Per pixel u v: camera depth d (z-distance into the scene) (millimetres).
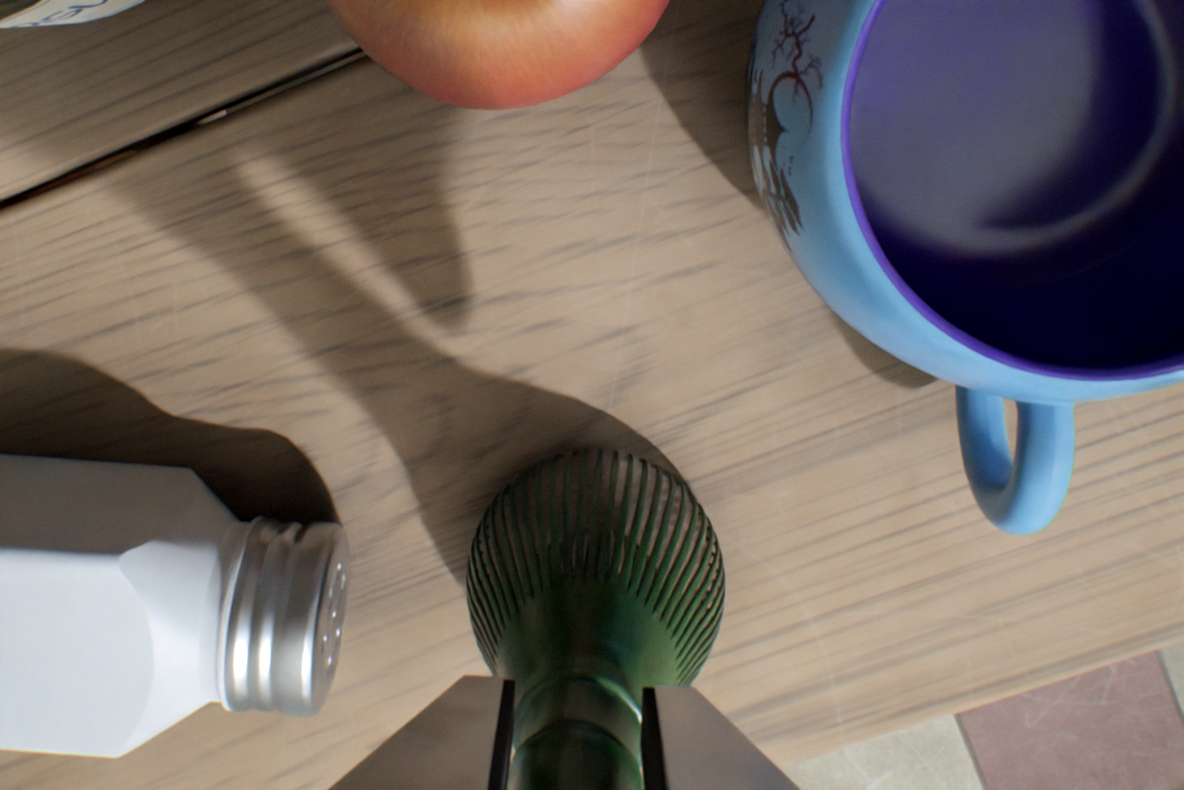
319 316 265
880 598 265
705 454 263
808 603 266
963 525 261
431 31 190
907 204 244
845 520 263
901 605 265
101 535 235
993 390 201
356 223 260
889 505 261
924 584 263
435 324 263
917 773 1134
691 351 259
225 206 262
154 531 239
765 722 272
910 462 259
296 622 235
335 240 261
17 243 267
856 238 188
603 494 266
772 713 271
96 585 228
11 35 260
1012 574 262
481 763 161
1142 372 188
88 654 230
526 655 214
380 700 278
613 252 257
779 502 263
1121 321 227
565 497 241
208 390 269
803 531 264
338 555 254
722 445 262
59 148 264
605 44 197
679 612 228
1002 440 234
